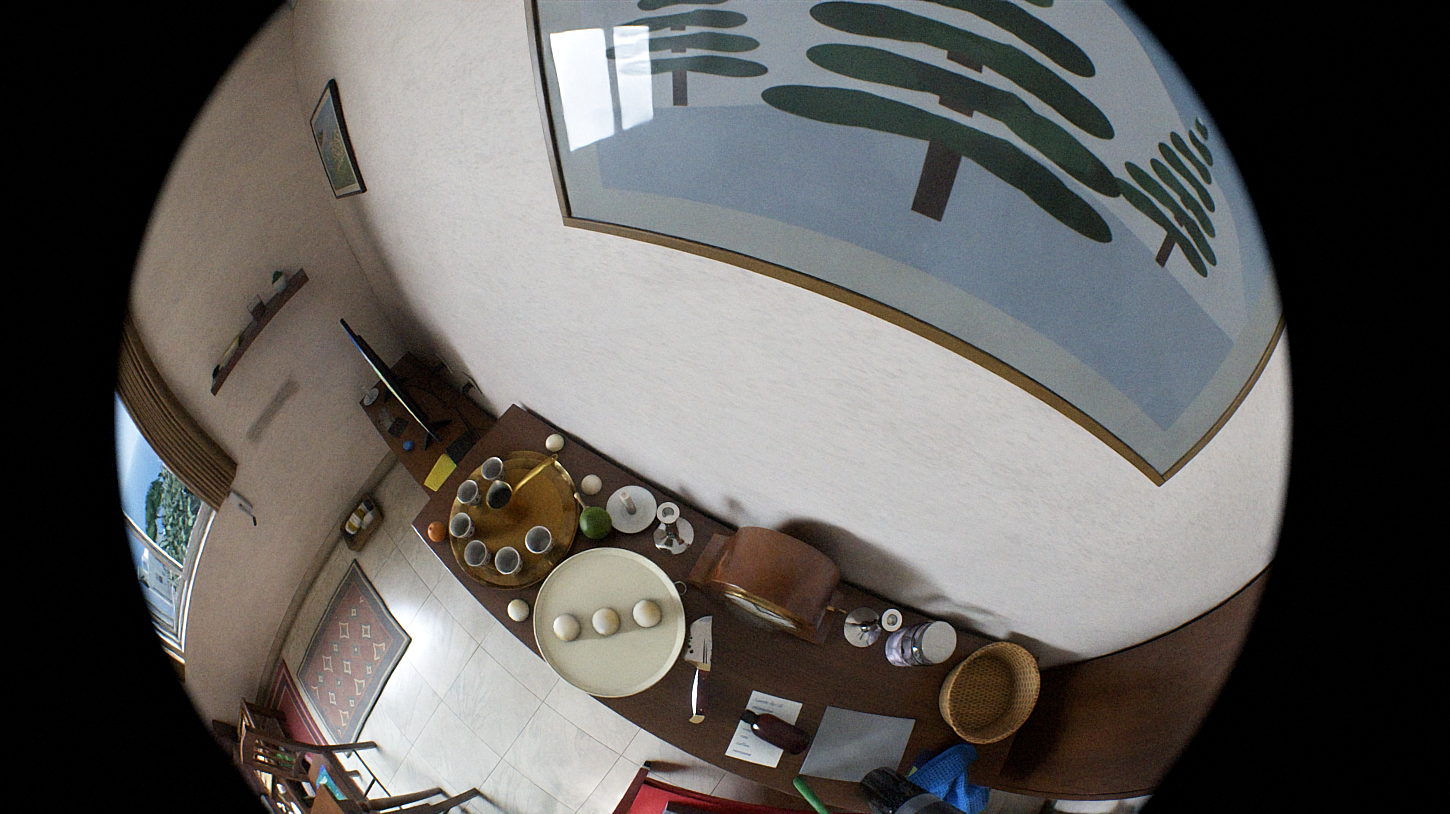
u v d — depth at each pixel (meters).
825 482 0.499
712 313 0.380
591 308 0.483
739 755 0.498
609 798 0.893
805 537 0.668
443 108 0.300
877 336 0.295
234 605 0.550
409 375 1.515
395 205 0.563
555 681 1.211
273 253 0.684
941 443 0.335
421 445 1.271
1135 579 0.235
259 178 0.413
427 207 0.503
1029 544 0.347
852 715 0.531
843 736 0.504
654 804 0.771
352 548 1.365
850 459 0.435
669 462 0.729
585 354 0.587
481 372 1.034
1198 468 0.110
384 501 1.647
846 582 0.743
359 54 0.213
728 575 0.546
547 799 0.848
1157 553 0.189
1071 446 0.233
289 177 0.577
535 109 0.268
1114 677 0.286
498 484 0.760
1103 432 0.187
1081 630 0.386
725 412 0.502
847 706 0.547
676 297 0.389
